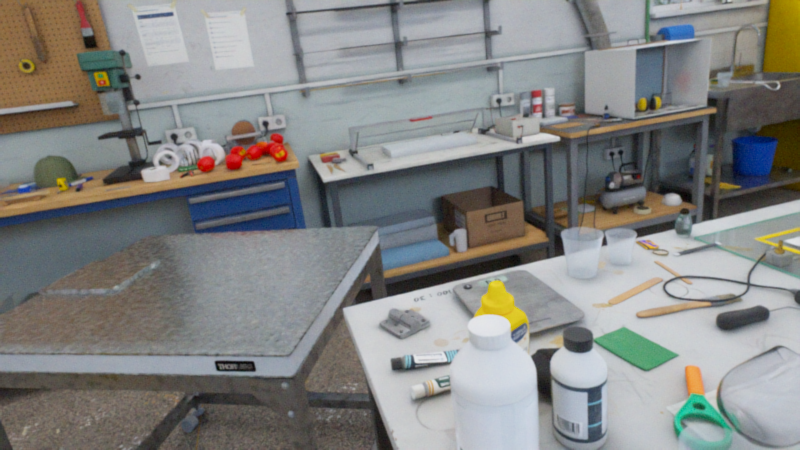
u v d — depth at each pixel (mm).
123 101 2535
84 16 2573
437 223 3421
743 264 1015
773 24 3768
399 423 692
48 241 2834
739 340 784
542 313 887
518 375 514
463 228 2974
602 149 3711
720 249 1091
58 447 2033
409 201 3385
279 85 2961
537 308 905
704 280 971
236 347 1066
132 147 2591
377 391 763
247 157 2545
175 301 1319
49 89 2630
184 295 1349
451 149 2772
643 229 3465
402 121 2918
